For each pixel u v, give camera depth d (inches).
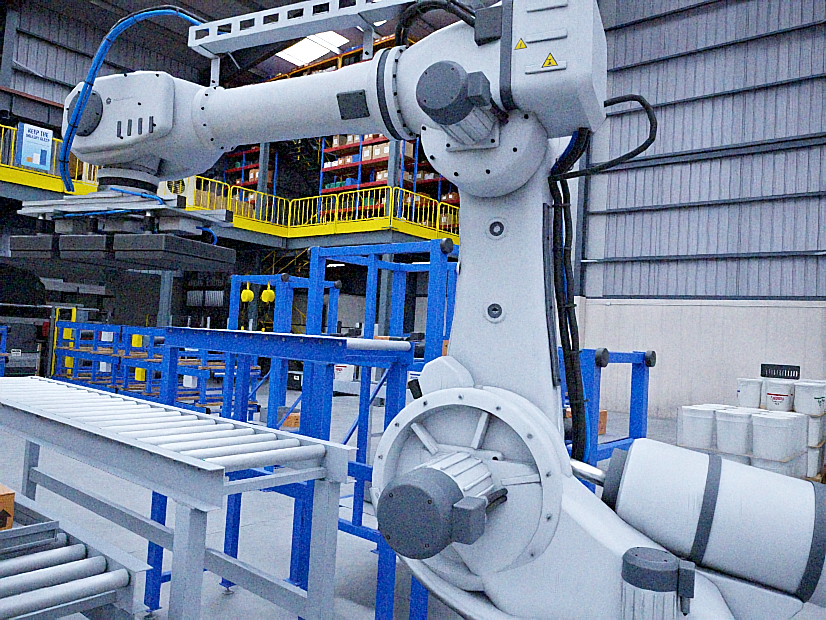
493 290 73.82
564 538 59.16
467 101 58.28
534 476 60.72
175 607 72.44
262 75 866.13
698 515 61.28
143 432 91.76
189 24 749.37
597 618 56.76
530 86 62.05
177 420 107.41
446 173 68.76
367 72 73.56
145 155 86.76
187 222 87.64
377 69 71.86
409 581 182.28
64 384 147.46
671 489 62.72
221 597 164.19
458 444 65.75
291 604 92.31
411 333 159.53
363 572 187.05
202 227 89.28
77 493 139.32
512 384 72.18
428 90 58.35
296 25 76.50
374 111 72.92
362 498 164.68
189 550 71.95
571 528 59.05
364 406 164.66
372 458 357.98
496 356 73.14
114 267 99.32
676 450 66.26
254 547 202.74
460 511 51.07
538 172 73.48
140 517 122.49
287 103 78.41
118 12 712.50
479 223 75.19
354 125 76.68
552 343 72.74
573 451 75.63
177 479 77.66
